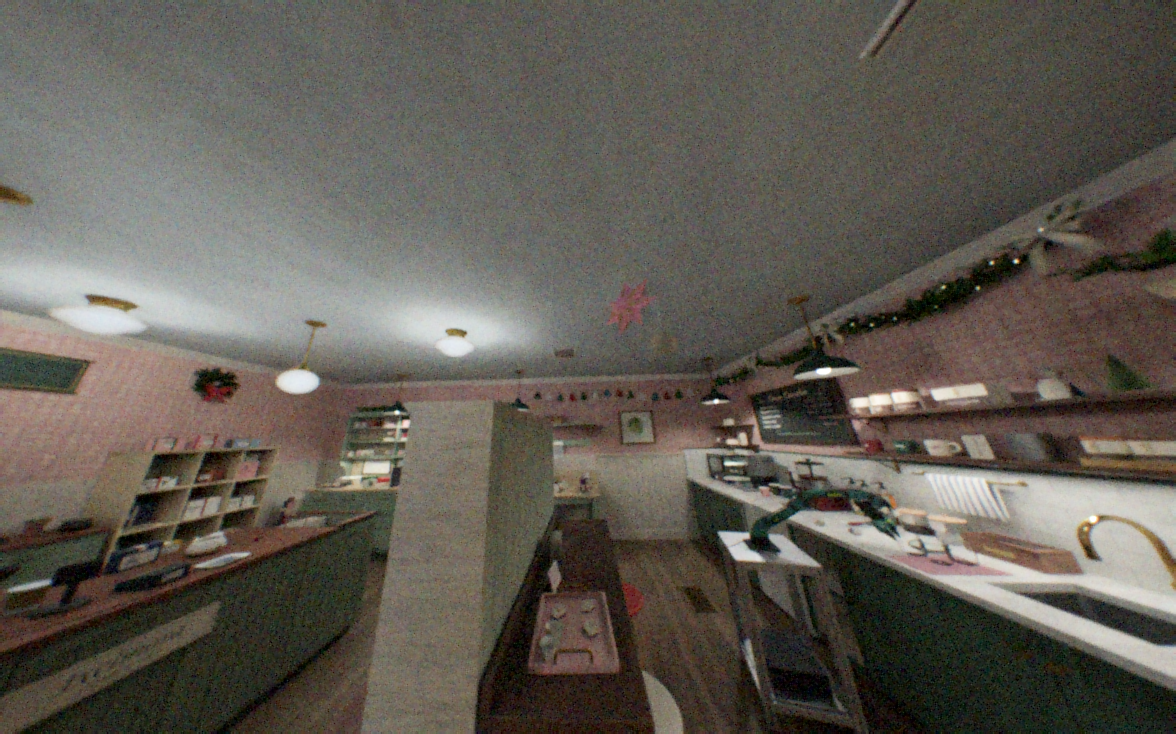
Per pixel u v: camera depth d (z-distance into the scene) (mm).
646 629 1837
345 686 1455
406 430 3960
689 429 3824
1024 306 1195
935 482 1456
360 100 711
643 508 3535
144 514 2222
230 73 654
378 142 812
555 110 741
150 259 1306
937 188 1005
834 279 1595
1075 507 1087
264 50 617
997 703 925
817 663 1301
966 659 998
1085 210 966
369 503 3154
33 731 799
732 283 1616
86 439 2068
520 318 2035
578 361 3239
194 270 1395
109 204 1003
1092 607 956
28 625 859
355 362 3097
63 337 1998
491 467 685
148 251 1252
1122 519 911
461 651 560
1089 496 1055
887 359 1744
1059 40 626
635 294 1186
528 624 783
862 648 1379
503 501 772
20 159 840
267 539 1578
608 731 510
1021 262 1162
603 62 648
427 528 637
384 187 958
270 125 763
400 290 1621
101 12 558
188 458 2427
